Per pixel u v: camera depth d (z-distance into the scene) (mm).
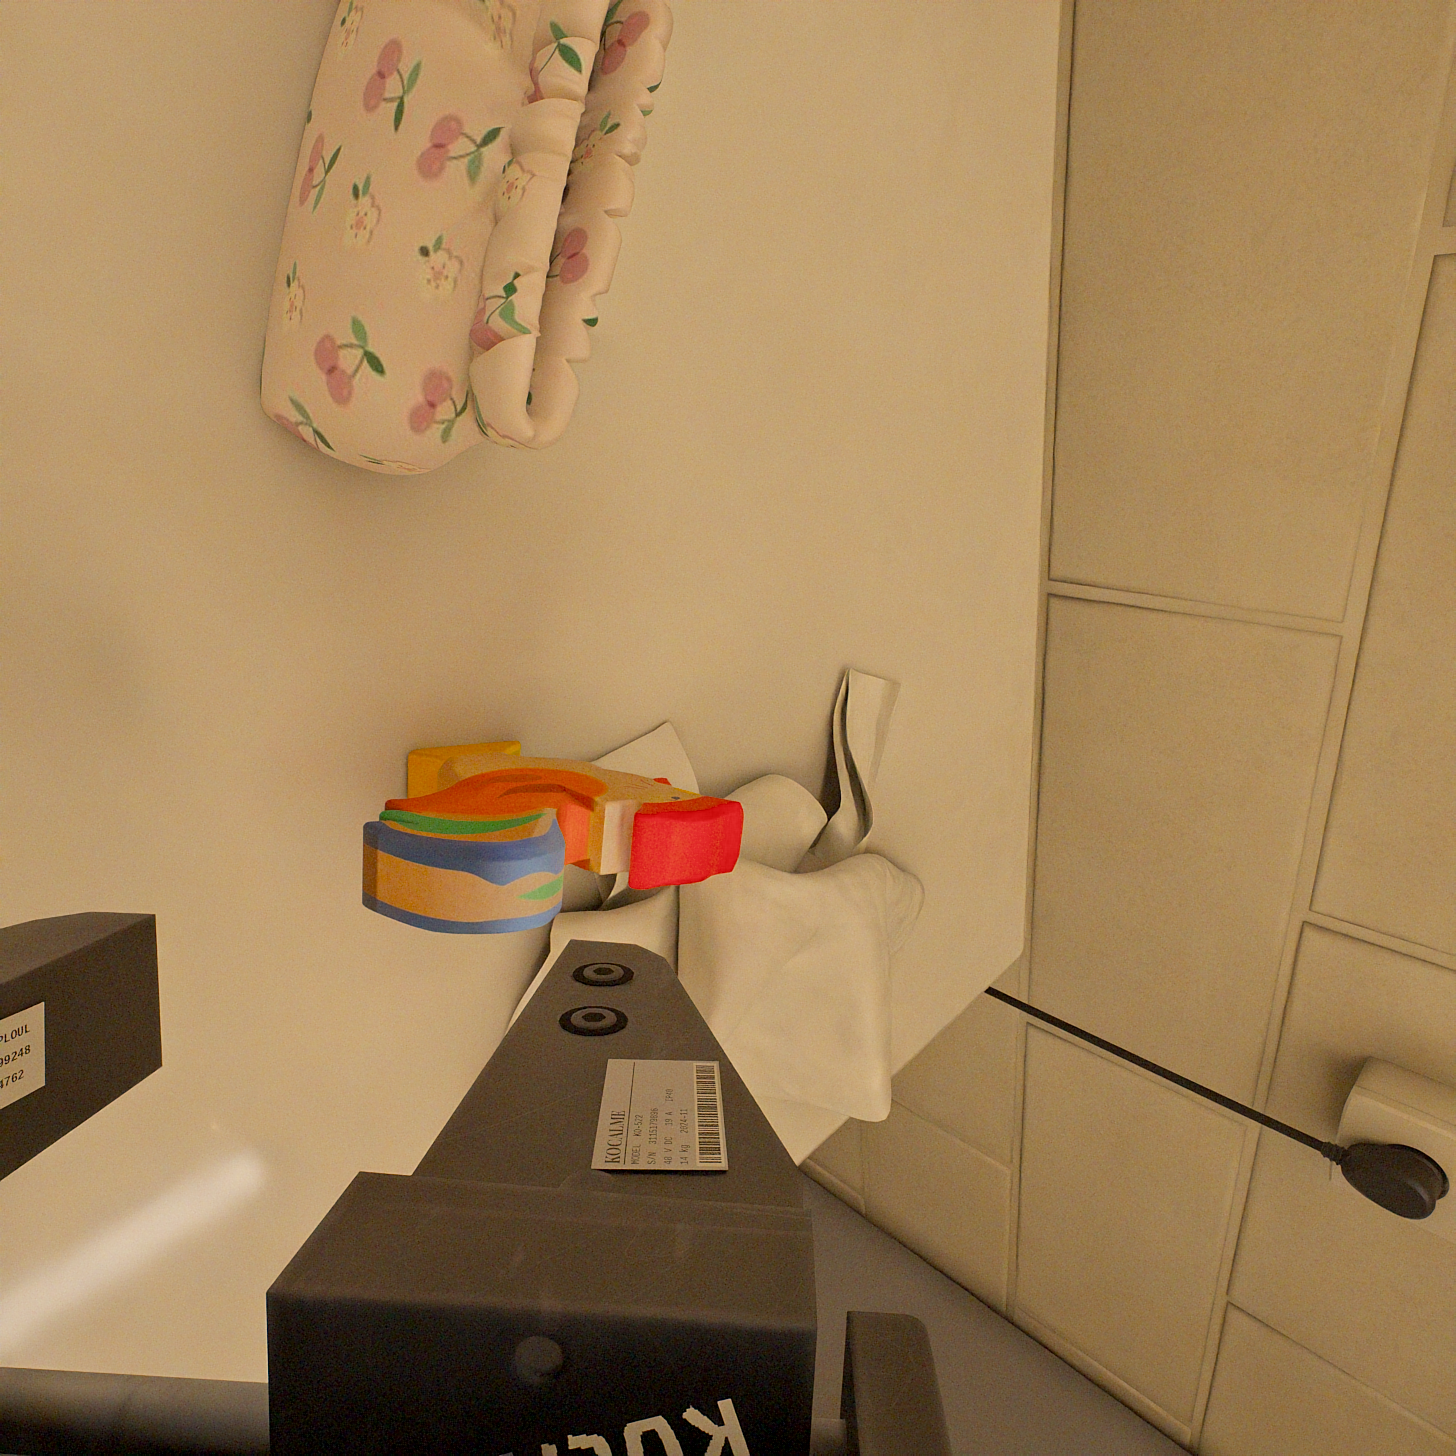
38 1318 250
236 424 233
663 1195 79
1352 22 444
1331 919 611
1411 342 474
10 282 197
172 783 242
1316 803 591
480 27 191
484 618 295
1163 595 611
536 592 306
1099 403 594
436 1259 60
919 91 376
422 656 283
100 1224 256
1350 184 466
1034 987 816
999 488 490
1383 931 588
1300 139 474
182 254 216
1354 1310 704
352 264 200
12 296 197
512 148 182
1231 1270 777
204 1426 61
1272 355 517
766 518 374
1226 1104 645
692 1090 97
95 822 232
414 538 273
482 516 286
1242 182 497
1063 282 582
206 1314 285
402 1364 57
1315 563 540
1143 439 583
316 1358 57
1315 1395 760
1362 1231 674
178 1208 270
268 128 222
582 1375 57
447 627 287
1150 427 577
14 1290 244
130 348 214
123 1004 135
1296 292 498
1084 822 717
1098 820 707
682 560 348
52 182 197
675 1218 66
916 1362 61
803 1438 57
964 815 549
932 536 458
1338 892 599
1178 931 693
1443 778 533
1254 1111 634
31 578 211
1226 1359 815
